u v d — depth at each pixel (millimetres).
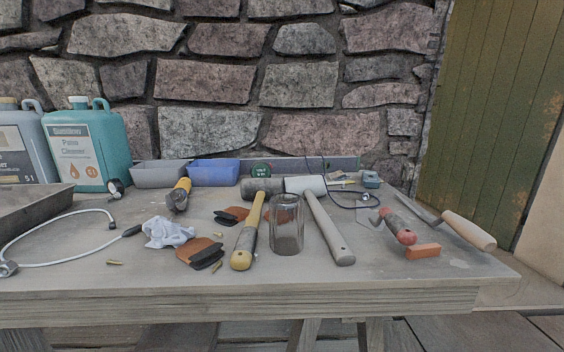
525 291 1301
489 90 1712
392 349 1010
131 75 821
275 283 350
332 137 917
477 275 359
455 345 1024
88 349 738
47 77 815
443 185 2170
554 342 1043
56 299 361
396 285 356
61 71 812
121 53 798
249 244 401
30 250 436
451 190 2083
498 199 1680
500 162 1656
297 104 861
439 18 788
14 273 375
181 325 791
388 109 886
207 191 716
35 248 442
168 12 782
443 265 382
